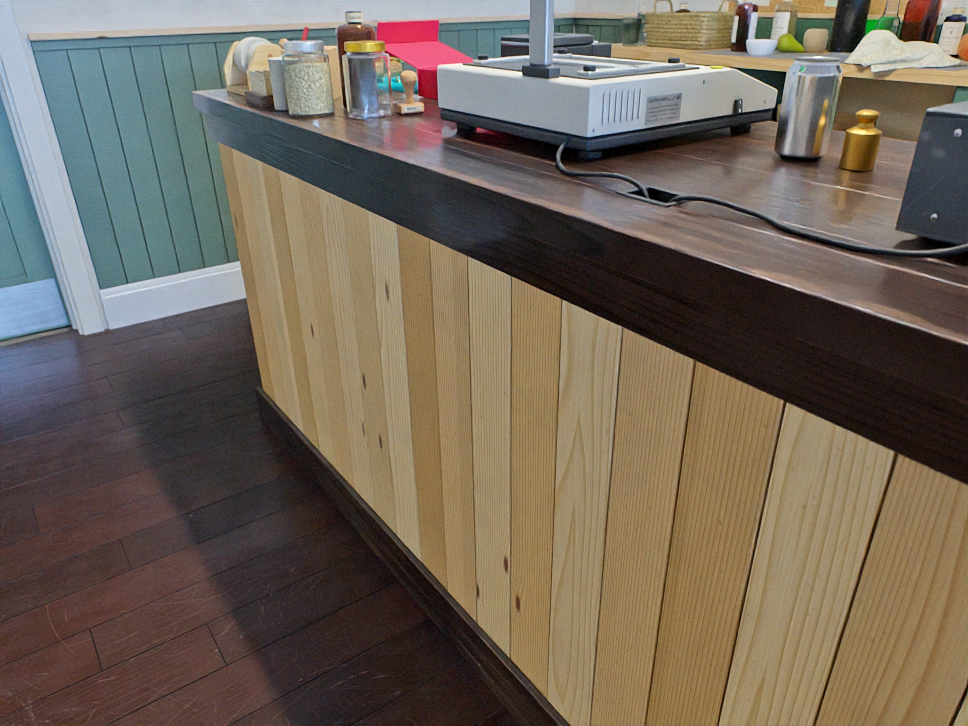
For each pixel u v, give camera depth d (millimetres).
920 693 599
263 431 2083
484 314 988
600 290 760
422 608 1471
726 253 620
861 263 594
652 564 842
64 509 1779
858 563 613
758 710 766
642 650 908
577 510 937
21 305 2632
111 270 2666
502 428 1035
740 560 724
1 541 1677
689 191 810
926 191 616
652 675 910
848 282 556
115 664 1365
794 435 629
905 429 530
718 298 610
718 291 608
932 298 526
